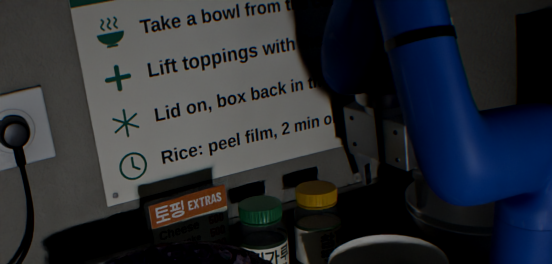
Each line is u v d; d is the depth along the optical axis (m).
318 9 0.813
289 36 0.815
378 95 0.733
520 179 0.481
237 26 0.787
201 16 0.766
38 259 0.823
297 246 0.861
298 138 0.879
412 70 0.478
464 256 0.767
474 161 0.466
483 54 0.941
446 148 0.474
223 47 0.792
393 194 0.950
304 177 0.911
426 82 0.469
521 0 0.928
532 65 0.988
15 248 0.807
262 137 0.859
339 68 0.694
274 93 0.840
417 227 0.811
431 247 0.741
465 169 0.471
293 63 0.832
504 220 0.544
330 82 0.723
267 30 0.802
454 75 0.454
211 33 0.779
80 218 0.821
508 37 0.946
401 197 0.958
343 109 0.812
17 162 0.737
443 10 0.448
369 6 0.610
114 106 0.776
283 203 0.916
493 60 0.952
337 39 0.672
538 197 0.514
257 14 0.789
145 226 0.856
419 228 0.805
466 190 0.482
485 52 0.940
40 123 0.748
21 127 0.717
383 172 0.957
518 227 0.532
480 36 0.925
